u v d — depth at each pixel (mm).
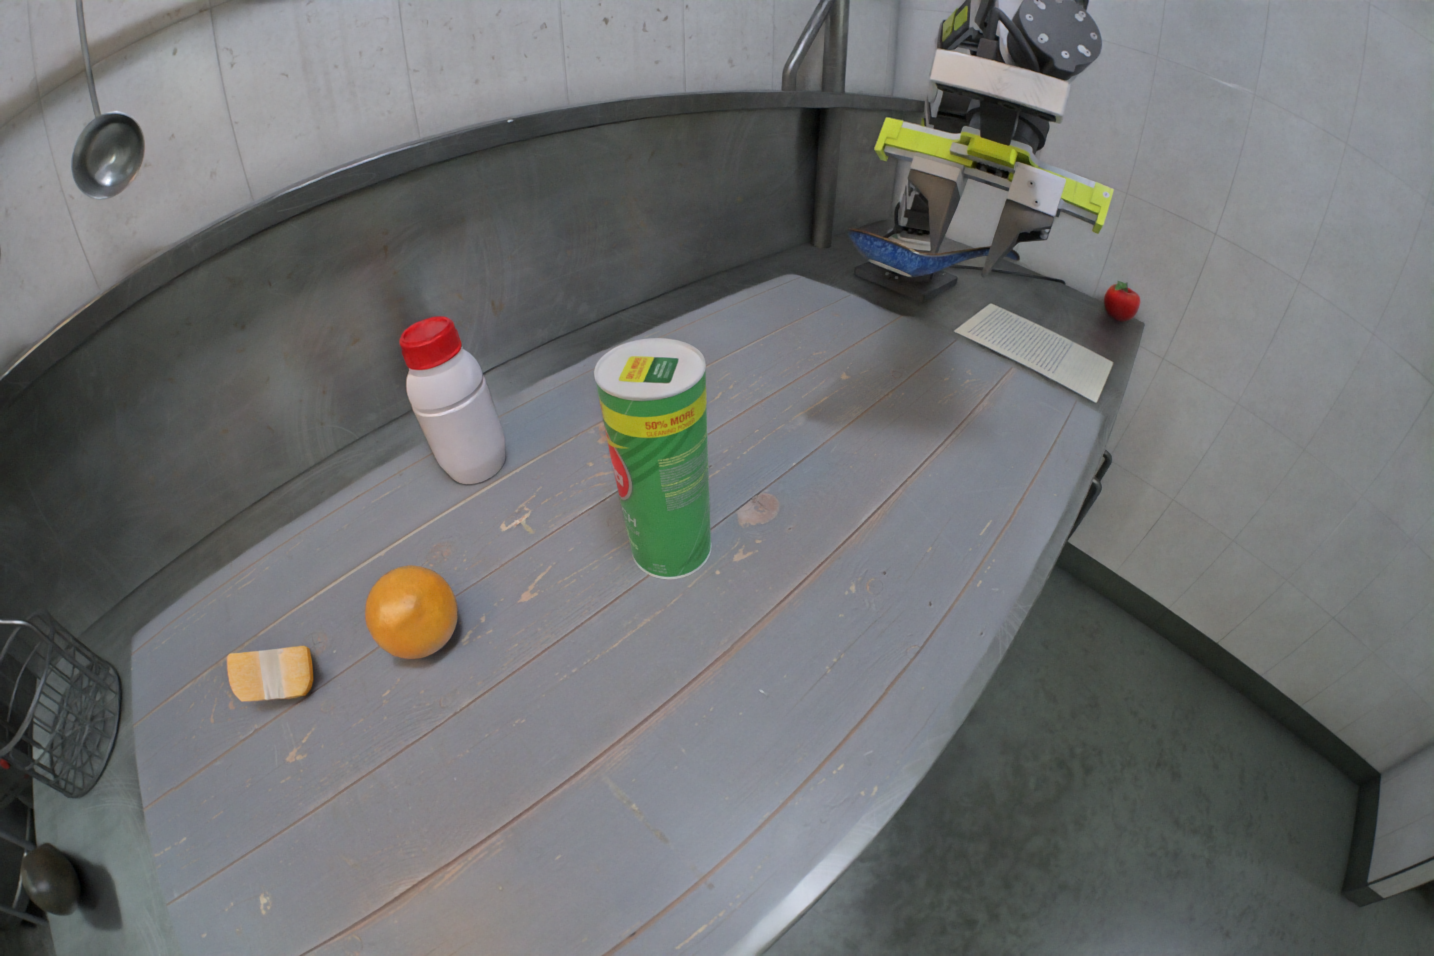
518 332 635
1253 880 507
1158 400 868
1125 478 1011
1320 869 419
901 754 292
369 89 361
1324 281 462
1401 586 438
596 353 654
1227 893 516
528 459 501
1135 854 676
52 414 210
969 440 521
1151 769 814
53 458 221
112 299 214
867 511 449
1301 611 695
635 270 720
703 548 394
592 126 494
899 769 284
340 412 500
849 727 309
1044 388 600
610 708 320
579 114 473
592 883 233
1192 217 634
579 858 244
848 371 614
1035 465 492
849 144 891
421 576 324
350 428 519
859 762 290
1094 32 197
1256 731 794
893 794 275
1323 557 623
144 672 273
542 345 675
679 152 651
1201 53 437
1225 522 828
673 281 784
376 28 322
